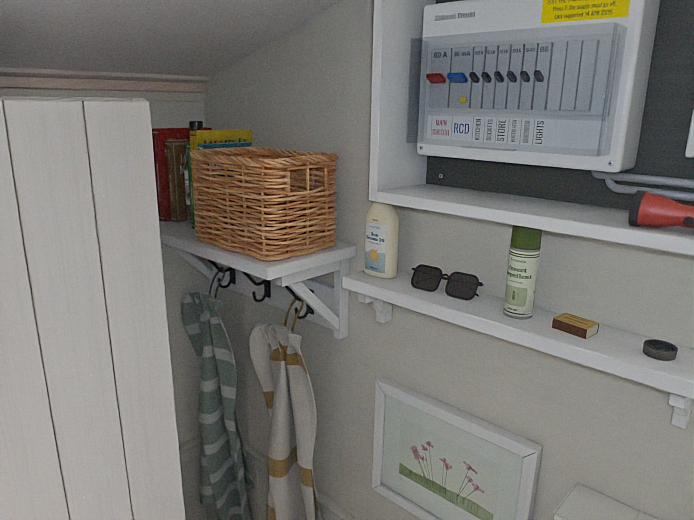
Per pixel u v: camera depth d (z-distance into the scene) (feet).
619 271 2.548
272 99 4.011
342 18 3.402
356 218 3.660
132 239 2.681
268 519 4.394
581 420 2.826
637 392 2.598
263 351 4.166
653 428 2.577
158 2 2.915
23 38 3.019
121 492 2.924
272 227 3.214
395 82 2.799
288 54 3.801
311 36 3.616
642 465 2.647
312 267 3.419
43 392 2.505
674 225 2.005
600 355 2.323
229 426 4.746
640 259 2.473
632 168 2.371
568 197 2.622
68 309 2.515
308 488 4.114
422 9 2.839
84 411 2.675
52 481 2.622
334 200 3.771
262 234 3.230
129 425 2.879
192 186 4.004
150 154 2.659
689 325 2.383
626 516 2.652
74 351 2.577
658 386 2.180
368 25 3.274
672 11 2.172
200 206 3.758
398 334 3.604
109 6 2.846
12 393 2.402
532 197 2.749
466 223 3.077
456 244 3.151
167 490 3.152
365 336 3.824
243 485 5.154
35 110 2.242
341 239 3.799
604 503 2.742
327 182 3.452
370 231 3.280
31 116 2.235
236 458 4.820
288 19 3.533
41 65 3.480
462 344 3.261
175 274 4.774
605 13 2.128
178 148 4.202
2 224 2.238
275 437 4.119
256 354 4.173
